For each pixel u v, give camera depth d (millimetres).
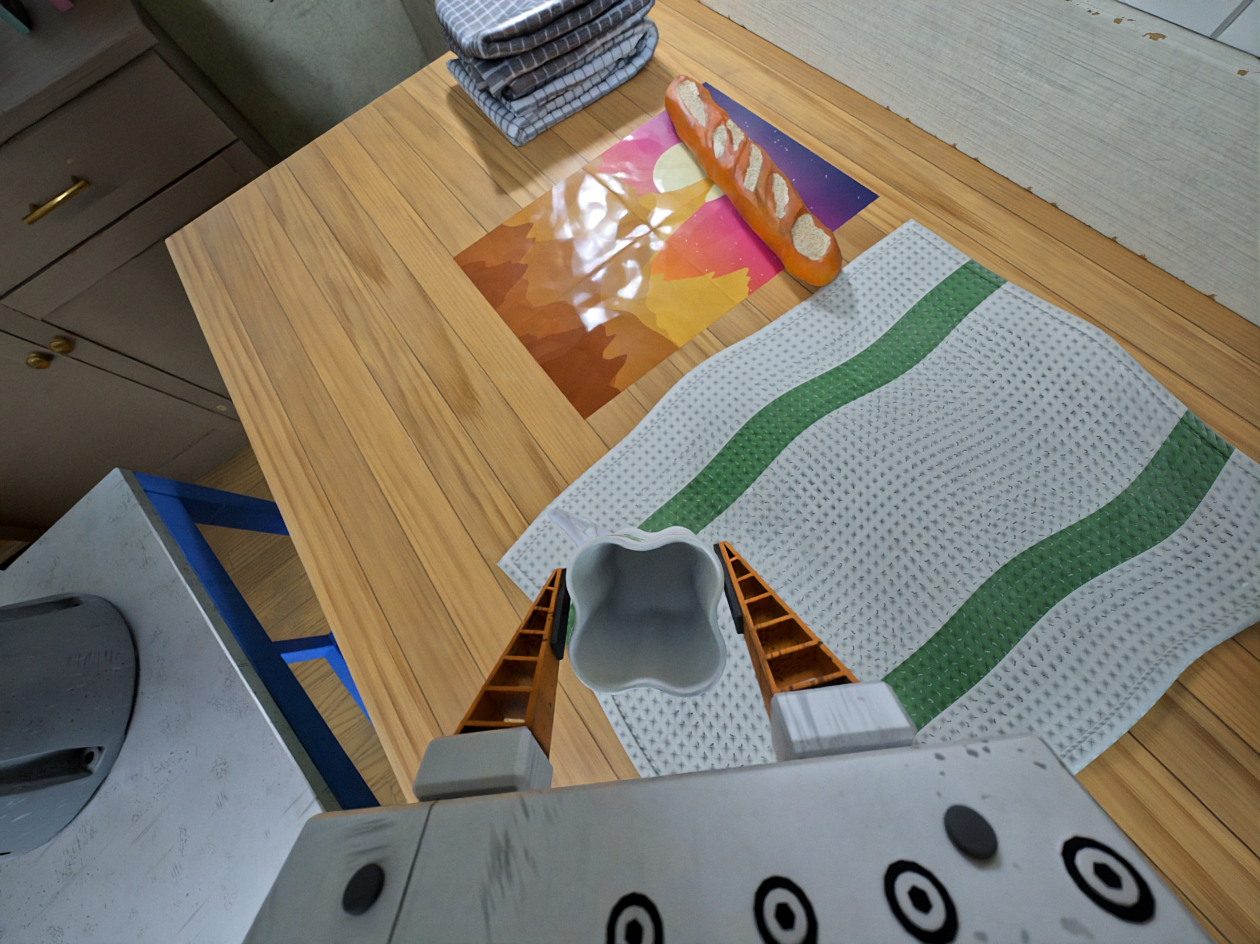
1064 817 56
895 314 281
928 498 244
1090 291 269
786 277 305
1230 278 244
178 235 421
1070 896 50
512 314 330
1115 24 221
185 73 822
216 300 384
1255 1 191
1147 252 267
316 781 350
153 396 1132
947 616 225
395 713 253
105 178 796
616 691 124
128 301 958
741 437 272
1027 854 54
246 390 346
